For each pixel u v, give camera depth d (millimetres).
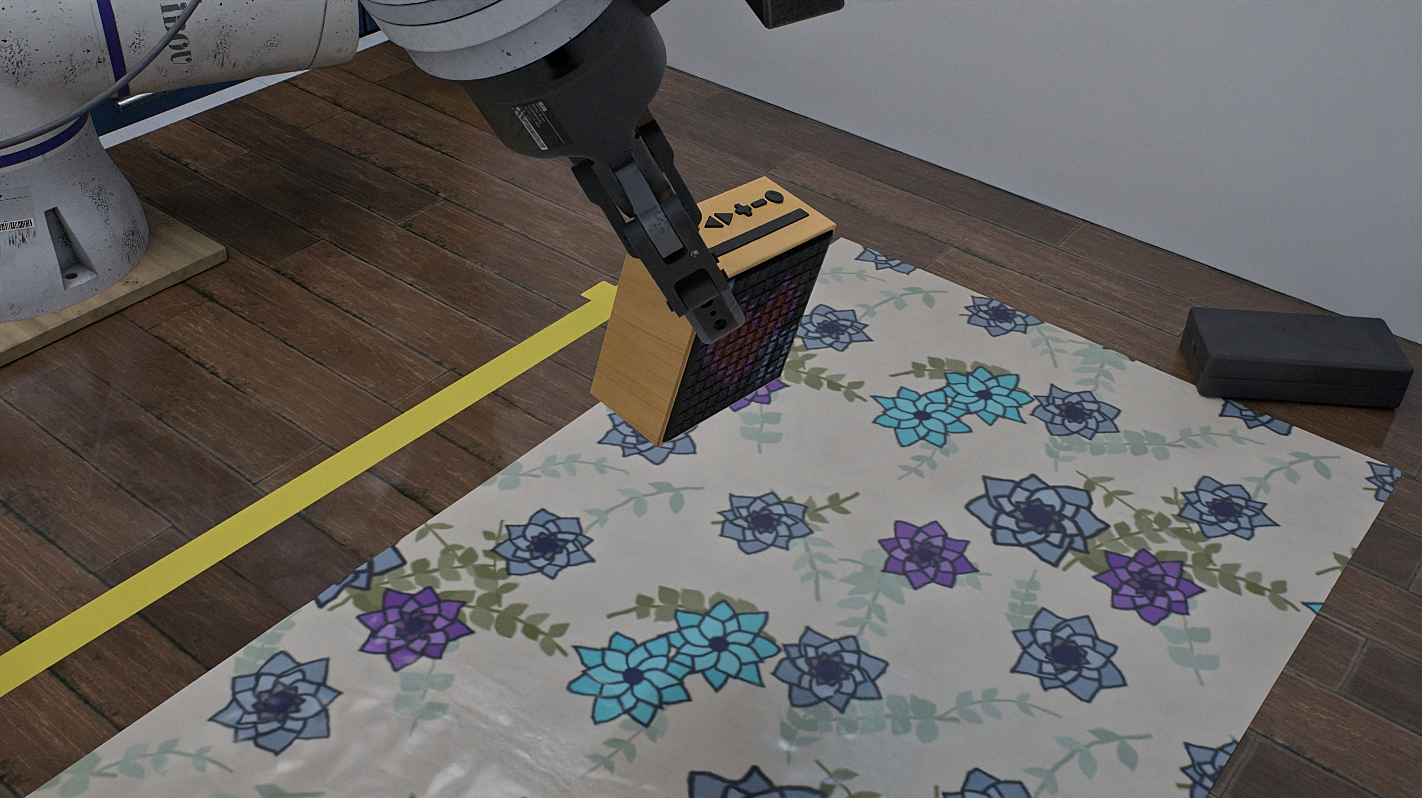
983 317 1075
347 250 1120
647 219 514
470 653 781
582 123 508
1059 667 790
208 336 1018
